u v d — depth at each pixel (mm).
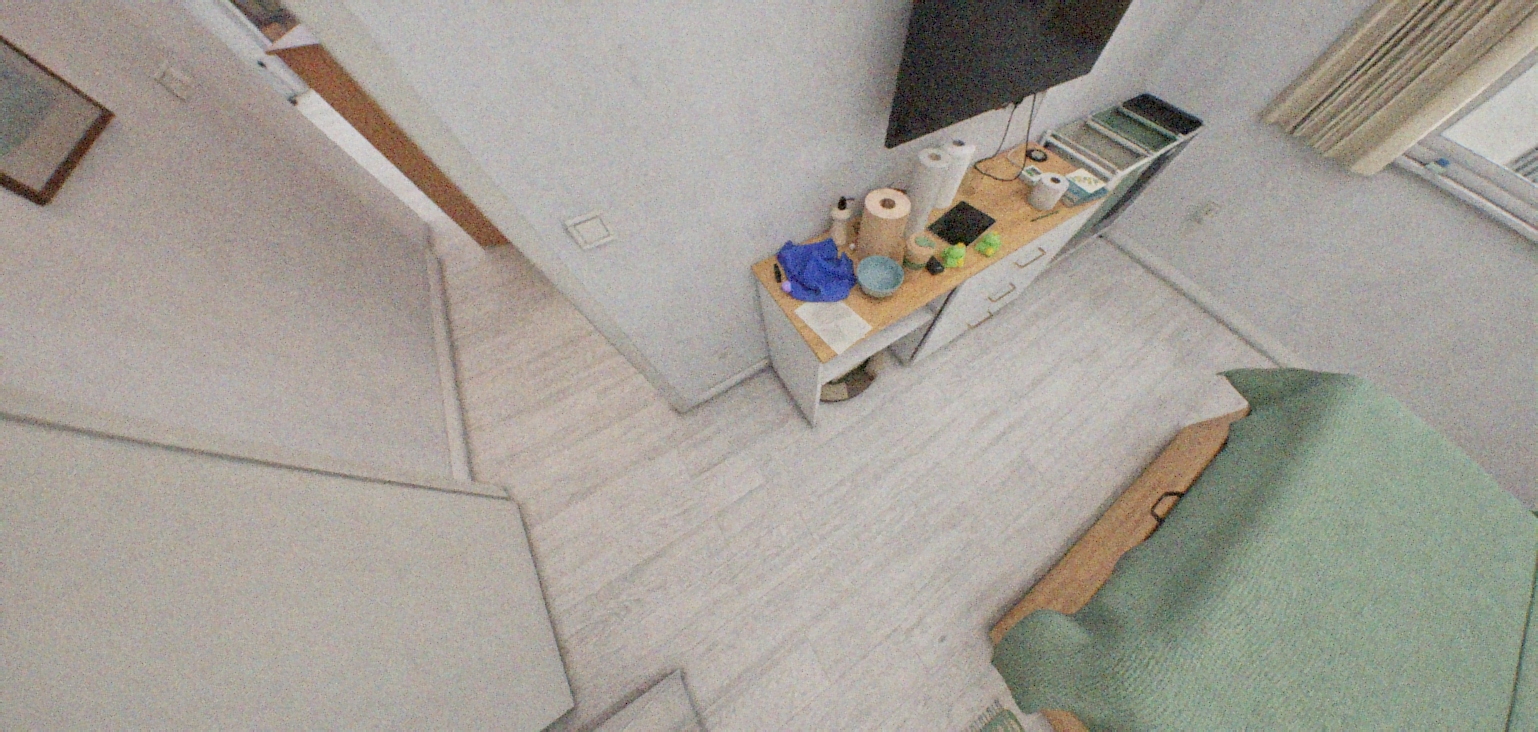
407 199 2498
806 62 759
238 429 869
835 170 1056
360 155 2784
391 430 1301
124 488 542
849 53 797
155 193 923
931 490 1539
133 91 971
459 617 982
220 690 525
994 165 1445
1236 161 1664
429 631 887
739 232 1033
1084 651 831
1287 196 1570
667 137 721
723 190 893
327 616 713
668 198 826
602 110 623
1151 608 858
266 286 1117
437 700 812
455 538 1116
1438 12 1002
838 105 888
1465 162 1129
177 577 548
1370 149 1244
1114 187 1639
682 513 1485
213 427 823
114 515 517
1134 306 2060
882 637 1279
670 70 634
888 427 1680
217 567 601
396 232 1934
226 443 739
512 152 596
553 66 542
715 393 1731
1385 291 1433
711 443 1635
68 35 853
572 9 505
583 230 760
